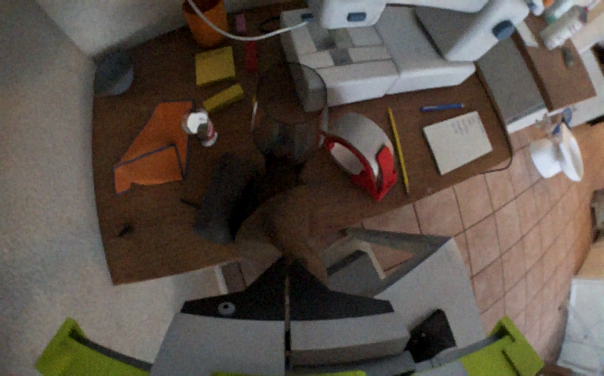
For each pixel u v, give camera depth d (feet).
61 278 0.697
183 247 1.189
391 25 1.224
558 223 4.264
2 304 0.264
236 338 0.192
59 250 0.747
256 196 1.243
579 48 2.495
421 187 1.359
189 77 1.350
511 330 0.182
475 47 1.022
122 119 1.269
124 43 1.291
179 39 1.394
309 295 0.276
